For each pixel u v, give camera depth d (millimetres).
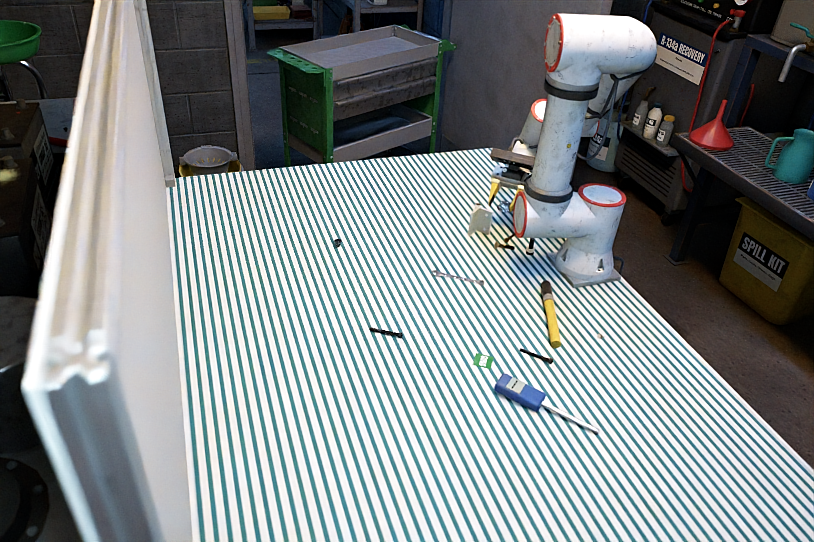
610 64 1349
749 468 1230
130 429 363
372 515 1104
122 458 347
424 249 1776
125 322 636
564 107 1414
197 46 2947
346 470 1175
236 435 1226
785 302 2655
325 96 2759
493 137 3103
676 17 2983
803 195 2230
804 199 2192
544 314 1575
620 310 1605
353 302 1571
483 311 1571
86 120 546
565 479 1186
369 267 1693
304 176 2080
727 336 2651
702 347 2587
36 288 1200
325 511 1105
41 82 2571
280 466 1174
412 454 1213
